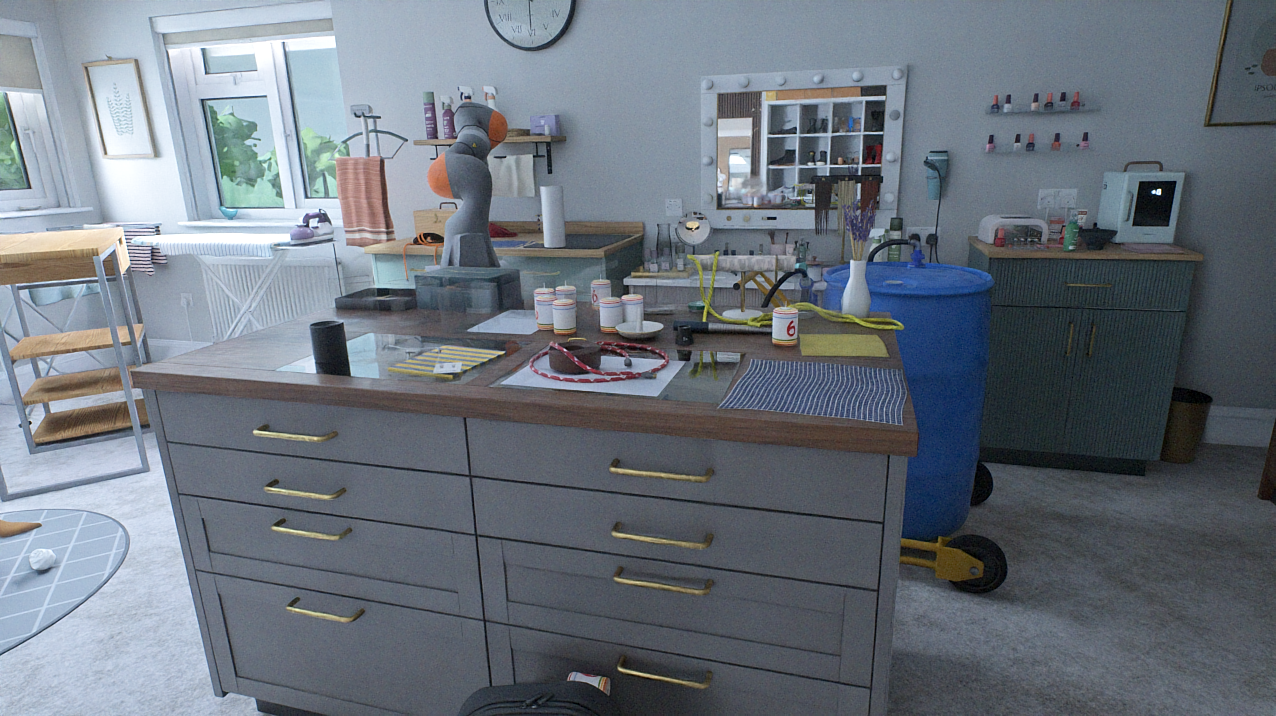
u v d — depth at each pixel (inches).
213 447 56.76
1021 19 113.83
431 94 140.53
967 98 118.92
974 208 123.09
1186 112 111.06
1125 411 106.69
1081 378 107.18
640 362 54.61
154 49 161.52
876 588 43.85
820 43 122.91
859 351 55.90
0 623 81.69
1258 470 111.53
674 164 135.55
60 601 85.53
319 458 54.15
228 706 68.65
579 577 50.20
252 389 53.02
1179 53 109.32
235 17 154.30
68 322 150.95
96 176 176.35
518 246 124.85
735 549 45.88
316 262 160.26
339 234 160.95
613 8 130.99
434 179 105.29
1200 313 117.83
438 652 56.00
